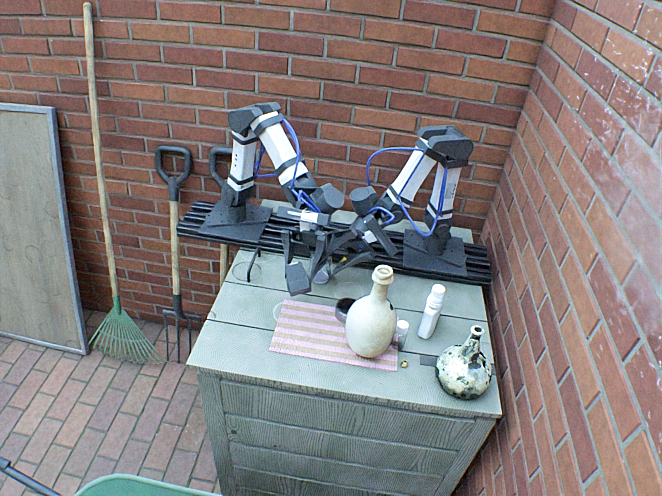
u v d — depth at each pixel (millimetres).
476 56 1310
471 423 1093
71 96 1557
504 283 1332
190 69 1446
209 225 1445
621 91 791
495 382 1121
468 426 1103
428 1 1238
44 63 1489
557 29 1154
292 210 1070
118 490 1106
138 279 2081
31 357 2011
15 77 1533
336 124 1504
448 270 1381
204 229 1440
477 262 1433
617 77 818
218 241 1458
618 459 639
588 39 949
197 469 1697
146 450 1734
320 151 1567
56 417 1793
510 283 1288
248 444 1320
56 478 1593
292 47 1365
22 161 1671
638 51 741
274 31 1346
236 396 1155
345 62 1376
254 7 1308
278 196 1702
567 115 1031
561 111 1069
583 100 959
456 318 1288
